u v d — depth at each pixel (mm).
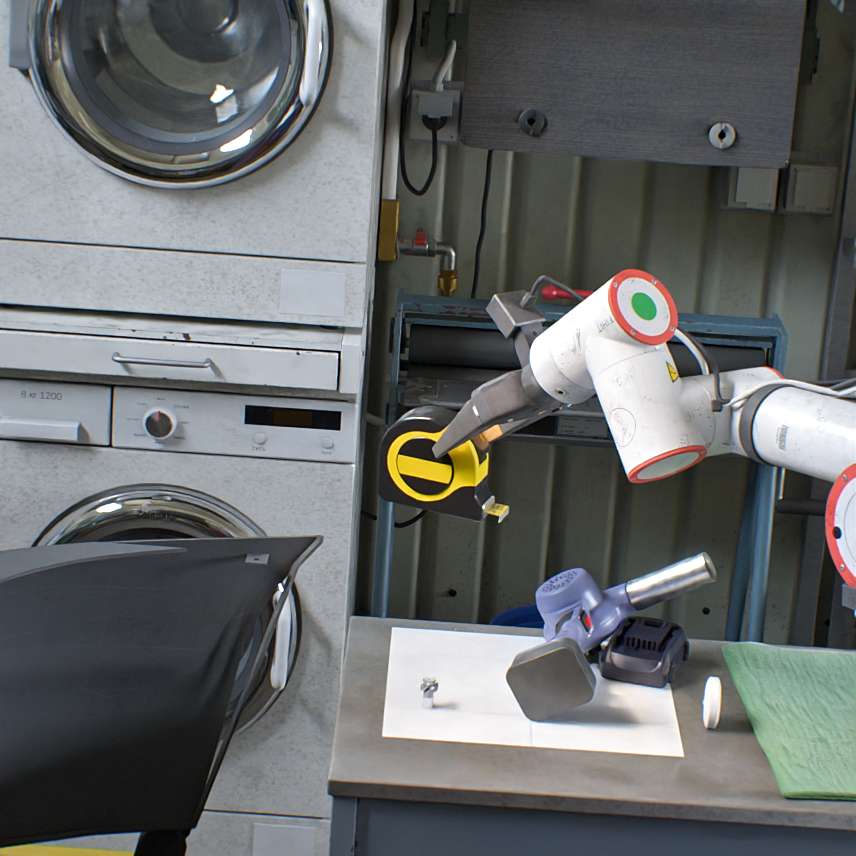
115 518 3747
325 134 3617
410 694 2587
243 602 2554
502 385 2408
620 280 2295
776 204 4188
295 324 3761
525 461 4319
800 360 4257
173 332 3668
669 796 2387
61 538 3761
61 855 2626
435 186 4179
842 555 1968
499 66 3770
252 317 3702
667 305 2316
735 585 4185
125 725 2559
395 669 2652
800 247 4199
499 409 2403
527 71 3771
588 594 2682
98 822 2560
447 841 2409
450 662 2682
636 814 2382
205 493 3785
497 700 2587
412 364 3958
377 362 4281
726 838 2403
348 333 3729
